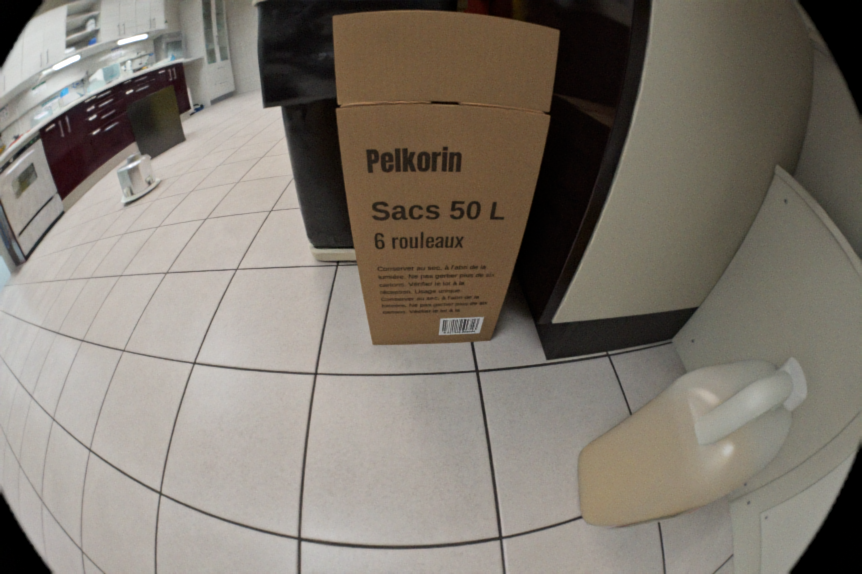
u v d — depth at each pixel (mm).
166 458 277
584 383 402
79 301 472
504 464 324
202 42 2512
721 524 161
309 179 457
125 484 214
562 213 290
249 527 240
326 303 517
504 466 322
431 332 438
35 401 201
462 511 281
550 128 291
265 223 708
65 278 542
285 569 207
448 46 183
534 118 225
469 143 243
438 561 234
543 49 180
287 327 475
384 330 430
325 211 502
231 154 1181
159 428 307
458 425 366
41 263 619
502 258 341
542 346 452
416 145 243
